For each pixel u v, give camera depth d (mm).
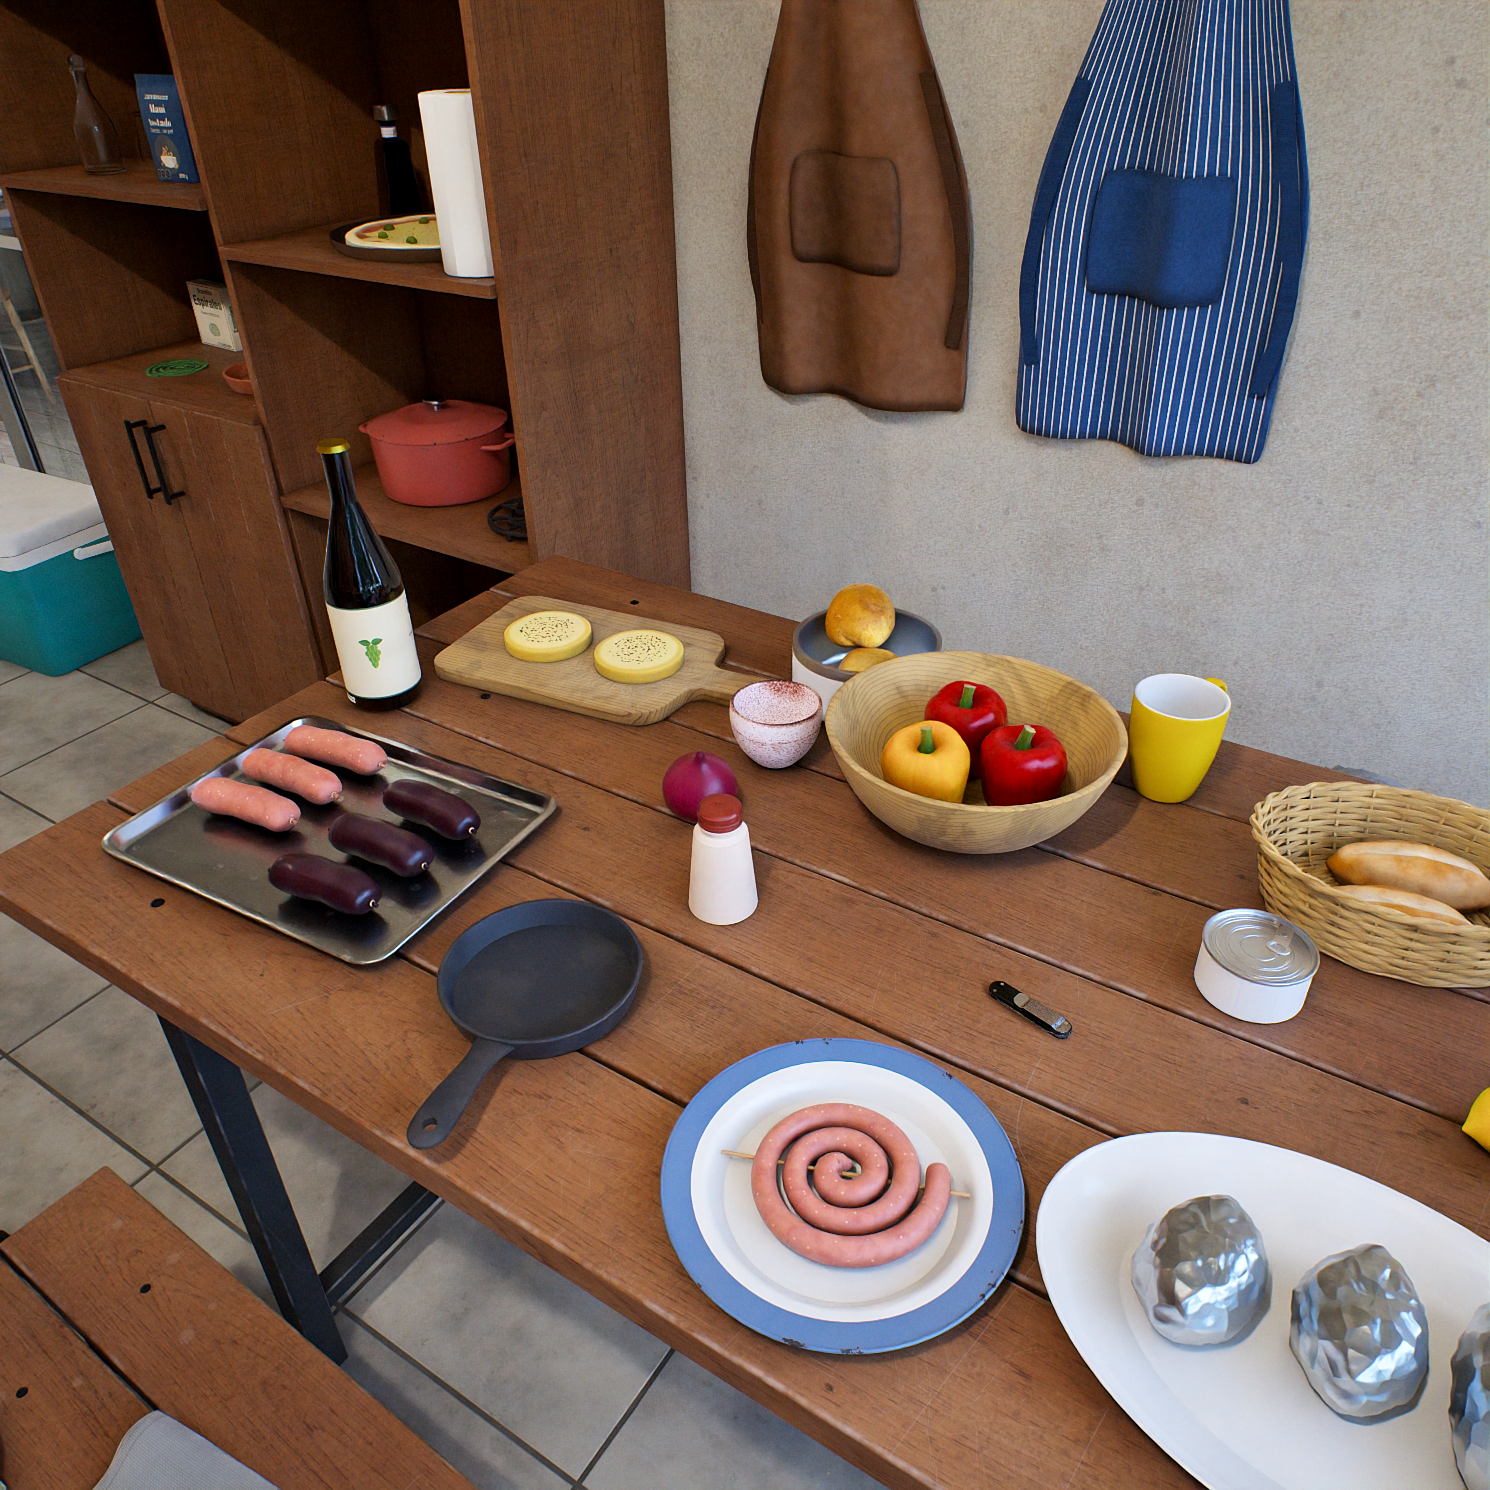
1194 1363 682
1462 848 1025
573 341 1745
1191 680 1149
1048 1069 878
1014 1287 733
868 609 1279
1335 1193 760
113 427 2284
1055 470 1713
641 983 960
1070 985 950
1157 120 1389
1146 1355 686
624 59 1664
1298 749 1712
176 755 2618
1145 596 1730
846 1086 854
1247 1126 832
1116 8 1330
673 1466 1351
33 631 2850
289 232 1969
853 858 1091
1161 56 1351
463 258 1624
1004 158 1547
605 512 1929
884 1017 924
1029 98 1496
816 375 1836
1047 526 1762
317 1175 1689
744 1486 1332
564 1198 791
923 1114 831
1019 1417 667
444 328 2225
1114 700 1840
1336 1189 761
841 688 1153
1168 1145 786
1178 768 1116
